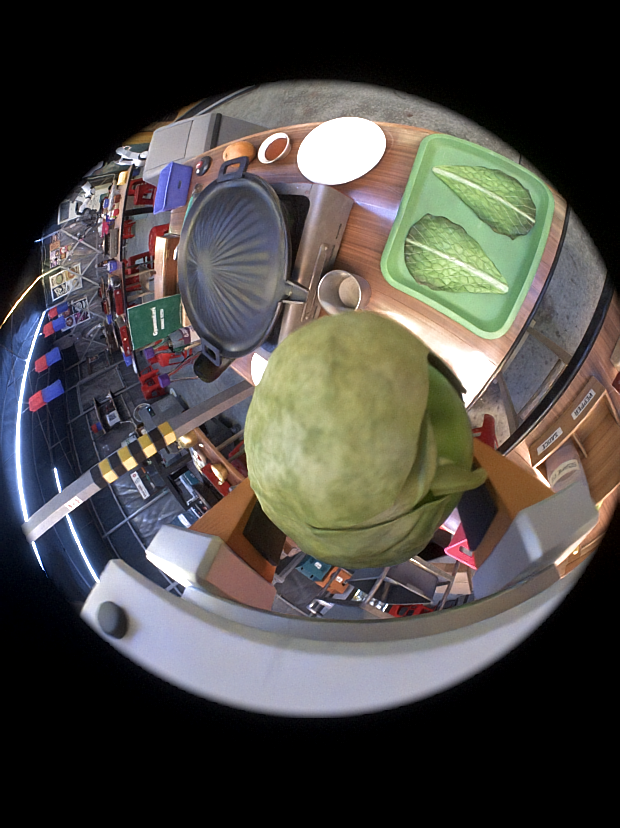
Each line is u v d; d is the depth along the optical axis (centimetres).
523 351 65.0
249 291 25.6
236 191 19.7
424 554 112.7
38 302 163.4
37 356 184.5
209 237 23.6
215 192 21.9
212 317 32.2
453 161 11.9
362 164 18.6
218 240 23.1
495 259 17.0
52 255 141.8
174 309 58.3
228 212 21.1
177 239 49.7
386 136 13.9
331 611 84.7
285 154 22.2
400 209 19.7
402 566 81.8
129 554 181.4
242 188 19.4
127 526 209.4
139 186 107.0
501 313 19.6
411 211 19.8
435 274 22.7
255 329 29.8
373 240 25.6
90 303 341.0
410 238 22.1
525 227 11.5
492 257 17.1
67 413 273.8
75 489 39.7
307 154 20.6
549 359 56.8
